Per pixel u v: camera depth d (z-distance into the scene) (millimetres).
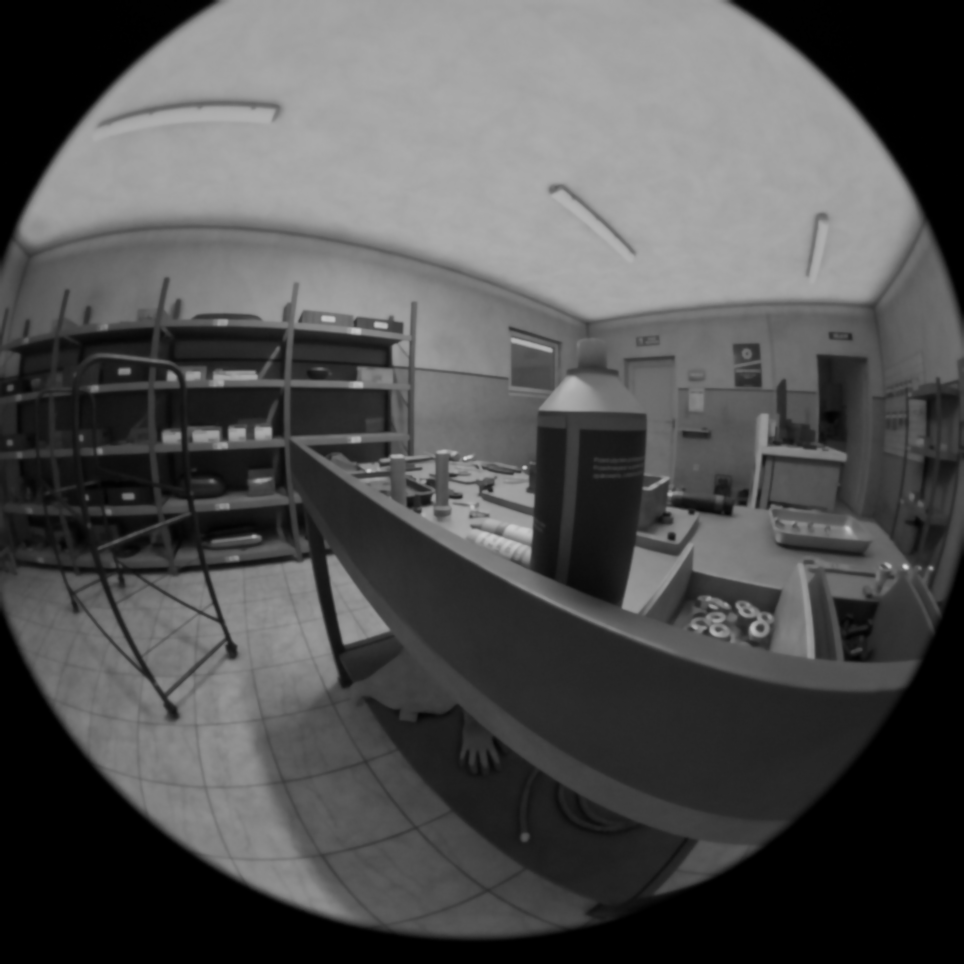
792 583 128
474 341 3463
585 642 101
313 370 2038
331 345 2421
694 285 2800
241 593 1370
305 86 641
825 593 85
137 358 542
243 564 1709
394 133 1155
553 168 1468
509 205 1950
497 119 1075
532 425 4190
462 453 3458
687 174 1179
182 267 1485
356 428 2674
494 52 599
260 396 2107
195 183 995
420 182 1661
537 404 4232
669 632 84
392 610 253
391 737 560
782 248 1442
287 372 1814
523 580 136
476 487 741
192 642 827
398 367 2896
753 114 431
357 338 2353
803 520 321
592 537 148
